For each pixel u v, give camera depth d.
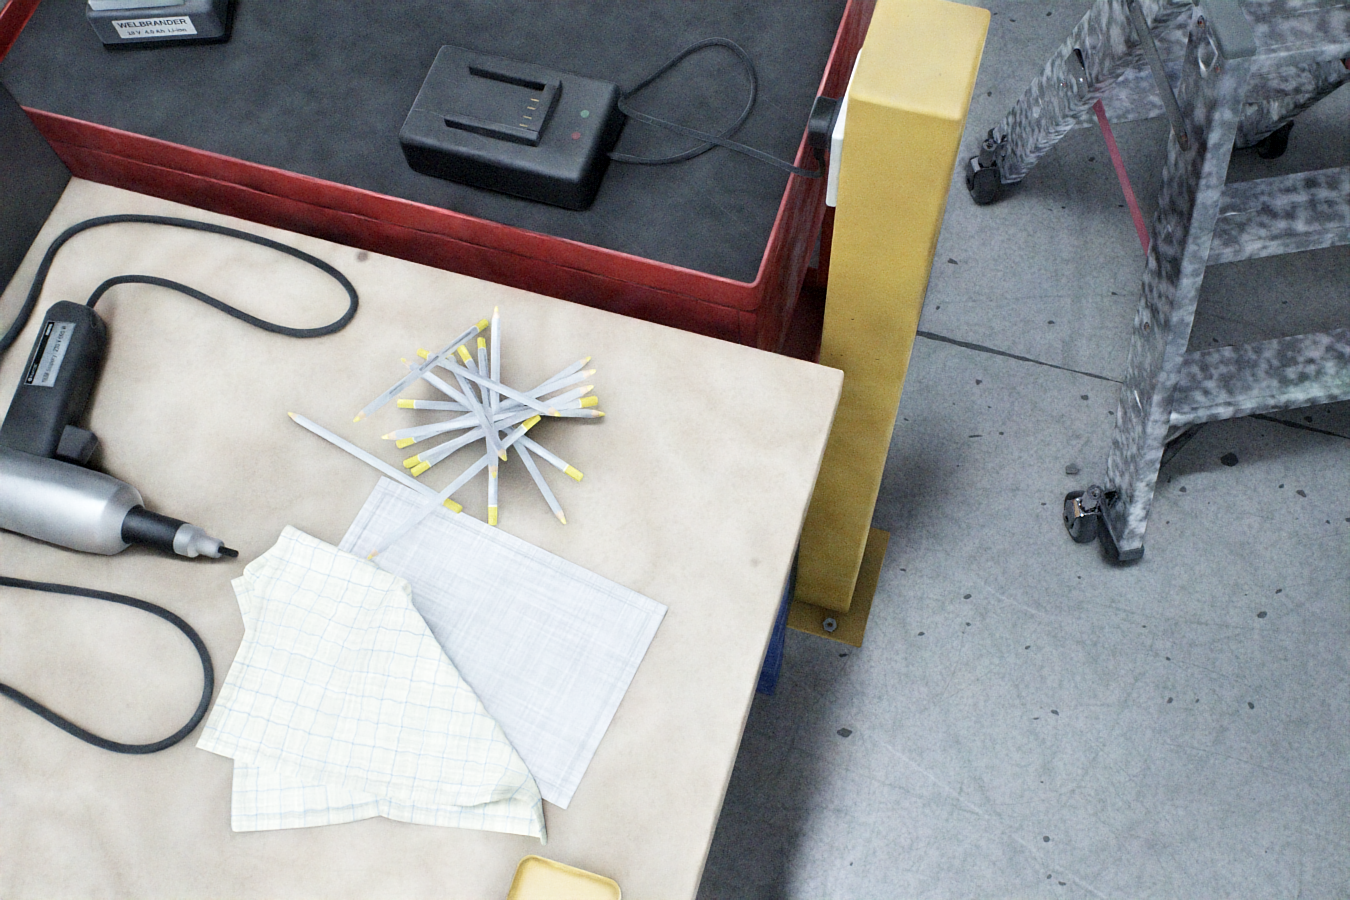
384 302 1.129
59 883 0.939
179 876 0.939
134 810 0.959
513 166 1.108
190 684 0.996
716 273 1.115
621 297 1.156
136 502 1.018
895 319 1.131
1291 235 1.501
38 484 1.002
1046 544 1.918
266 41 1.235
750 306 1.106
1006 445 1.985
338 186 1.132
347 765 0.961
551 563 1.024
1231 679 1.828
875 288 1.097
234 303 1.134
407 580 1.022
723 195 1.147
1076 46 1.713
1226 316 2.063
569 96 1.132
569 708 0.977
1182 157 1.448
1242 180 2.166
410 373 1.038
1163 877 1.724
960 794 1.776
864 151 0.942
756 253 1.122
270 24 1.243
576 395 1.014
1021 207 2.158
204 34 1.219
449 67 1.149
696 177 1.156
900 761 1.797
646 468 1.057
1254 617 1.863
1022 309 2.080
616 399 1.084
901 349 1.173
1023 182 2.178
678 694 0.981
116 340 1.122
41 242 1.166
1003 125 2.077
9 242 1.134
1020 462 1.973
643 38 1.222
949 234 2.142
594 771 0.960
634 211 1.144
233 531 1.047
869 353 1.196
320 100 1.204
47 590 1.026
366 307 1.128
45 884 0.939
